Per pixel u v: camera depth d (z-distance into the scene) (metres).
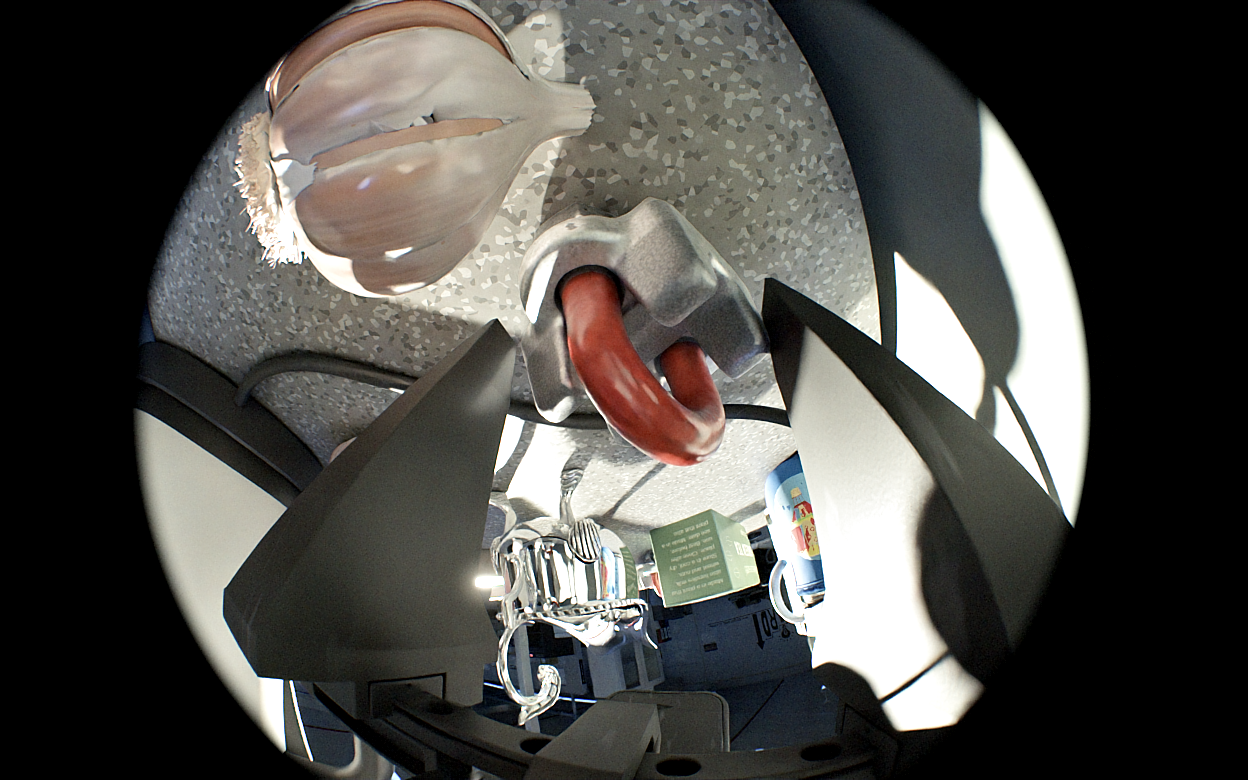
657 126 0.057
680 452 0.052
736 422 0.163
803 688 3.175
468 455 0.061
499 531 0.247
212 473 0.065
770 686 3.877
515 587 0.132
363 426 0.121
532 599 0.137
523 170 0.062
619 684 2.562
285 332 0.075
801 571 0.180
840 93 0.051
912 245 0.074
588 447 0.160
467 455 0.060
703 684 4.976
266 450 0.093
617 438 0.079
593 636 0.215
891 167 0.057
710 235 0.081
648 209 0.054
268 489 0.097
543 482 0.184
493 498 0.182
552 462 0.166
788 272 0.093
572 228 0.055
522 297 0.063
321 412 0.109
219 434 0.073
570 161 0.062
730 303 0.063
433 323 0.090
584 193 0.069
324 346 0.085
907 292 0.096
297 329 0.076
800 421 0.051
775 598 0.196
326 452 0.132
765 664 4.472
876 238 0.097
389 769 0.068
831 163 0.062
